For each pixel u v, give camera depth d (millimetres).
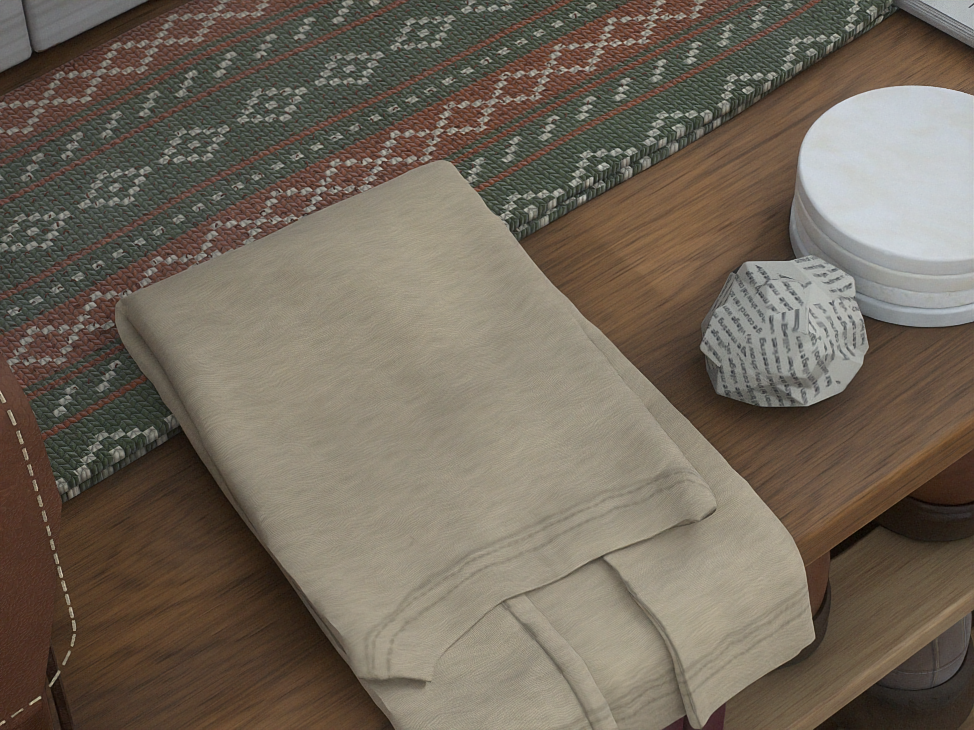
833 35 1027
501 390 889
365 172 974
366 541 843
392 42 1030
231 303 899
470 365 897
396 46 1028
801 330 863
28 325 917
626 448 867
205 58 1022
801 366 866
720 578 837
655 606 826
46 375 898
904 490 889
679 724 938
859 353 887
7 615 644
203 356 881
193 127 994
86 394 891
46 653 667
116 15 1051
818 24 1032
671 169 987
